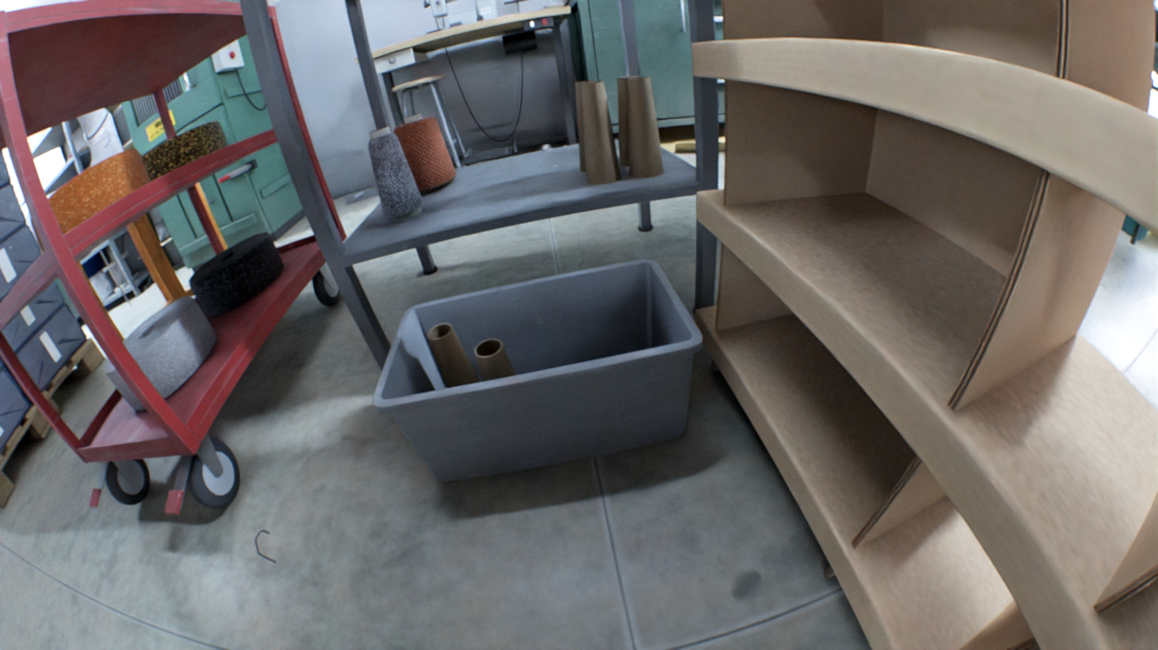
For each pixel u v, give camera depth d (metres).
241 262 0.729
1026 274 0.130
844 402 0.447
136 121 1.142
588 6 1.529
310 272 0.840
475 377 0.590
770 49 0.272
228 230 1.651
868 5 0.322
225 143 0.667
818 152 0.440
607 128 0.613
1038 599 0.099
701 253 0.687
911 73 0.153
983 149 0.273
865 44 0.177
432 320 0.602
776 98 0.392
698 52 0.395
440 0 1.509
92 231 0.257
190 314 0.556
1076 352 0.189
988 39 0.211
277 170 1.828
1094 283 0.167
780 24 0.338
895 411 0.234
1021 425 0.164
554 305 0.622
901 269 0.319
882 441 0.390
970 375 0.173
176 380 0.511
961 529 0.279
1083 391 0.161
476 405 0.453
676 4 1.545
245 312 0.723
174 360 0.505
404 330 0.543
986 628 0.188
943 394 0.201
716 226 0.488
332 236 0.560
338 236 0.580
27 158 0.130
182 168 0.429
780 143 0.427
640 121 0.612
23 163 0.125
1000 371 0.180
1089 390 0.159
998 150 0.255
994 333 0.151
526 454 0.521
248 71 1.471
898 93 0.169
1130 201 0.056
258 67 0.378
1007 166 0.250
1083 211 0.116
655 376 0.469
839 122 0.417
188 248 1.629
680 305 0.502
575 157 0.852
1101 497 0.103
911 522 0.306
